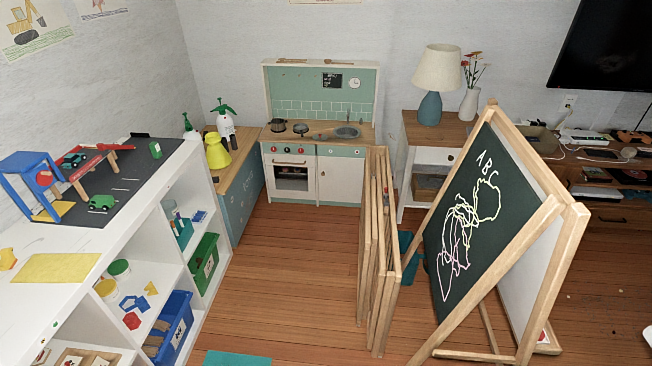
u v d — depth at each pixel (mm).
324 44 1825
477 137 970
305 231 1983
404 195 1882
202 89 2083
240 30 1828
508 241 714
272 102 2054
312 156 1923
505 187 770
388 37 1763
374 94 1900
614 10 1446
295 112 2079
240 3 1740
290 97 2019
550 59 1732
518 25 1650
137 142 1352
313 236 1948
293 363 1350
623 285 1636
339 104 2011
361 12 1701
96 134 1288
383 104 2007
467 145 1012
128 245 1257
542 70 1772
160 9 1645
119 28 1372
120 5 1364
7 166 846
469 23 1673
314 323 1496
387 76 1897
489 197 832
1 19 902
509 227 721
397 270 1020
